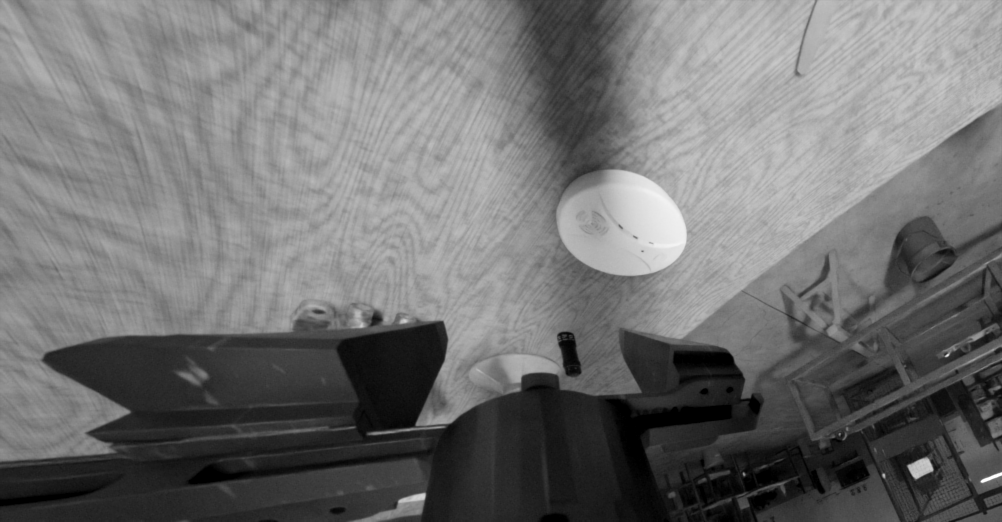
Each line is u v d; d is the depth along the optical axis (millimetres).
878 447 4265
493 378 364
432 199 196
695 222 320
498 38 147
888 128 308
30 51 114
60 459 54
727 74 214
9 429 210
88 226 146
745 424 157
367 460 76
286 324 212
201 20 113
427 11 128
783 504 10714
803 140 286
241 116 131
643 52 182
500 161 198
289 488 64
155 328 184
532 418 80
